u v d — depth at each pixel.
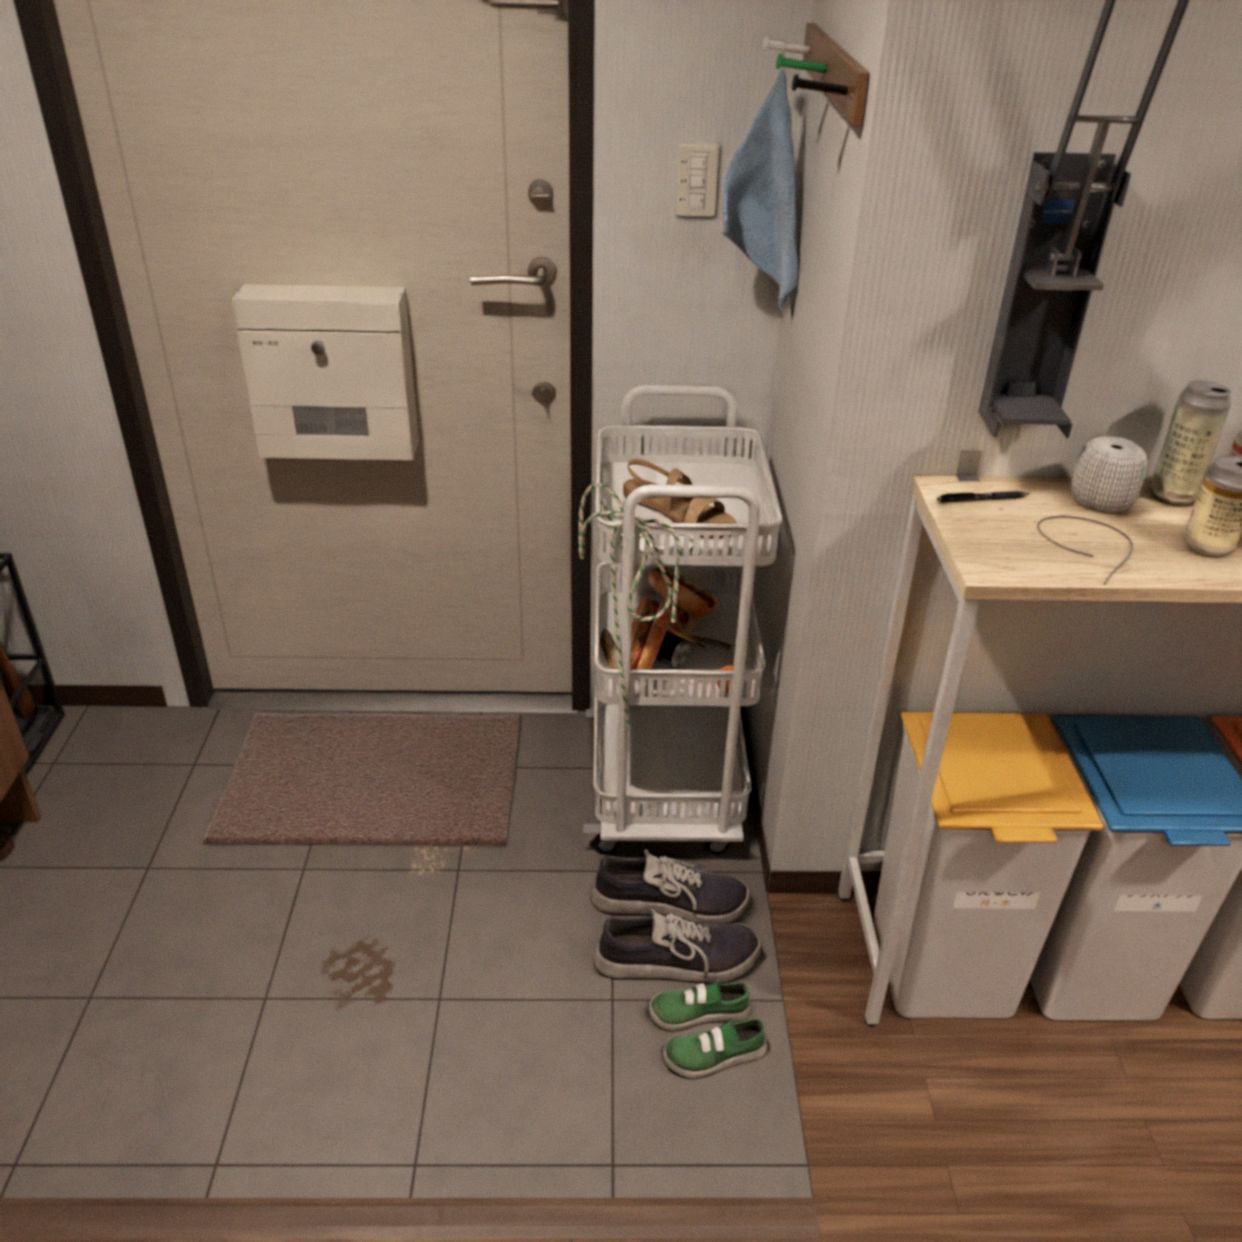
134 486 2.293
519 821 2.335
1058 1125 1.806
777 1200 1.694
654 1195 1.697
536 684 2.662
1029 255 1.499
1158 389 1.614
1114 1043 1.933
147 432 2.248
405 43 1.893
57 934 2.070
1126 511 1.604
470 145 1.985
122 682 2.574
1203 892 1.772
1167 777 1.762
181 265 2.097
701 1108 1.816
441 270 2.108
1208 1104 1.843
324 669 2.629
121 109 1.945
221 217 2.049
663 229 2.017
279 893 2.162
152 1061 1.862
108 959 2.027
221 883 2.179
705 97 1.895
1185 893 1.773
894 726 1.962
